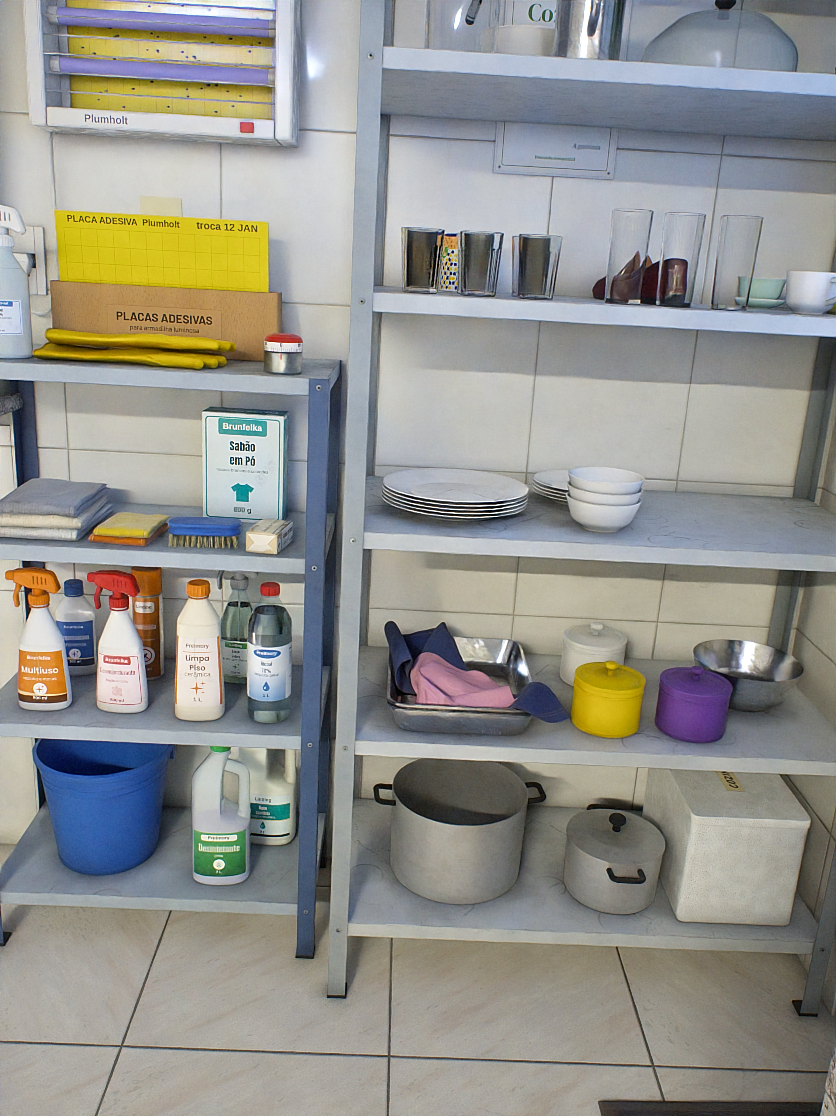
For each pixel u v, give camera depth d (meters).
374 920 1.695
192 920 1.907
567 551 1.488
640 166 1.717
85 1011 1.665
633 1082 1.582
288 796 1.935
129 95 1.582
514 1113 1.511
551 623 1.972
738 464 1.878
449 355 1.812
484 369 1.820
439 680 1.729
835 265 1.764
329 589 1.941
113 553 1.587
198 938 1.858
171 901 1.786
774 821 1.671
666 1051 1.649
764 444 1.867
